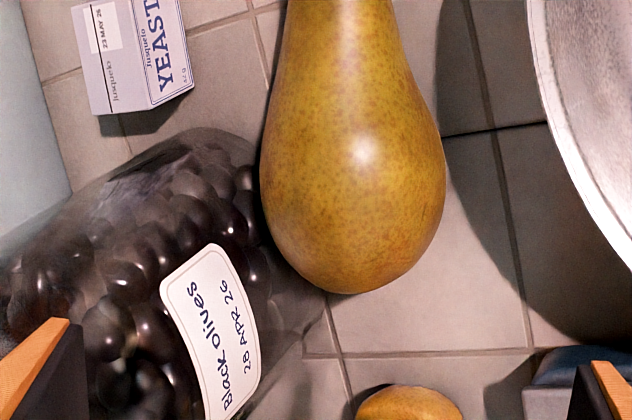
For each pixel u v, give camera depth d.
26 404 0.081
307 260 0.289
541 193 0.314
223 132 0.382
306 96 0.278
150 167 0.347
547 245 0.320
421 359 0.369
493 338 0.347
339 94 0.274
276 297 0.356
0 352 0.274
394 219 0.278
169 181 0.347
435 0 0.309
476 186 0.327
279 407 0.425
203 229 0.328
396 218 0.278
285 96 0.285
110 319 0.273
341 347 0.390
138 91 0.353
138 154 0.359
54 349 0.092
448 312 0.354
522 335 0.339
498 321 0.343
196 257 0.306
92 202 0.317
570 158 0.227
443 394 0.354
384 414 0.347
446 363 0.363
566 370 0.302
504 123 0.313
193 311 0.294
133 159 0.351
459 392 0.365
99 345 0.269
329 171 0.272
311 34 0.279
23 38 0.429
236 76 0.368
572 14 0.238
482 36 0.305
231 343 0.308
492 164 0.321
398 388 0.352
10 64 0.421
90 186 0.326
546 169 0.310
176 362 0.291
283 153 0.282
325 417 0.411
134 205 0.321
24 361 0.087
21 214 0.421
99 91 0.365
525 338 0.339
